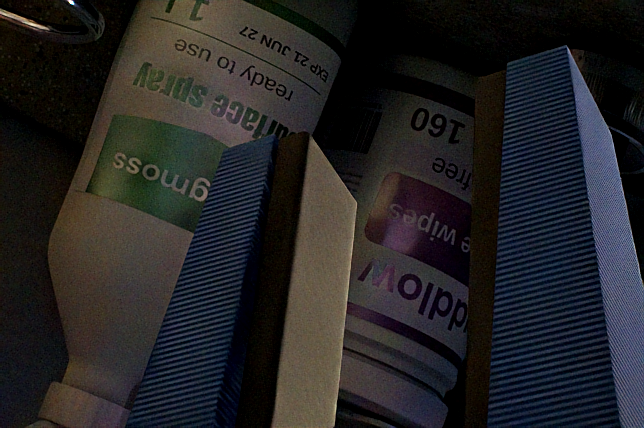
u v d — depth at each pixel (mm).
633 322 73
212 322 79
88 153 655
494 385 67
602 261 71
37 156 758
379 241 707
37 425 637
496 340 69
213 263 83
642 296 78
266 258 82
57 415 638
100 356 646
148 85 652
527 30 662
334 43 680
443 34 702
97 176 647
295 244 83
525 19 652
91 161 652
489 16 663
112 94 658
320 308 83
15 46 733
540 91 80
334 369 83
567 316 68
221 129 653
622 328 70
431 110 721
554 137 77
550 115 79
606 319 67
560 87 80
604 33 636
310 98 673
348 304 700
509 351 68
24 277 755
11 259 751
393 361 702
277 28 664
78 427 634
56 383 645
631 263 78
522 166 77
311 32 671
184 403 76
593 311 68
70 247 642
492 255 75
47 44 742
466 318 728
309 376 80
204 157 650
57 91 745
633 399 67
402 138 719
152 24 660
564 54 82
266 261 82
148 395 78
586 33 642
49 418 639
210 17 658
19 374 755
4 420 751
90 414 636
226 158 89
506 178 77
